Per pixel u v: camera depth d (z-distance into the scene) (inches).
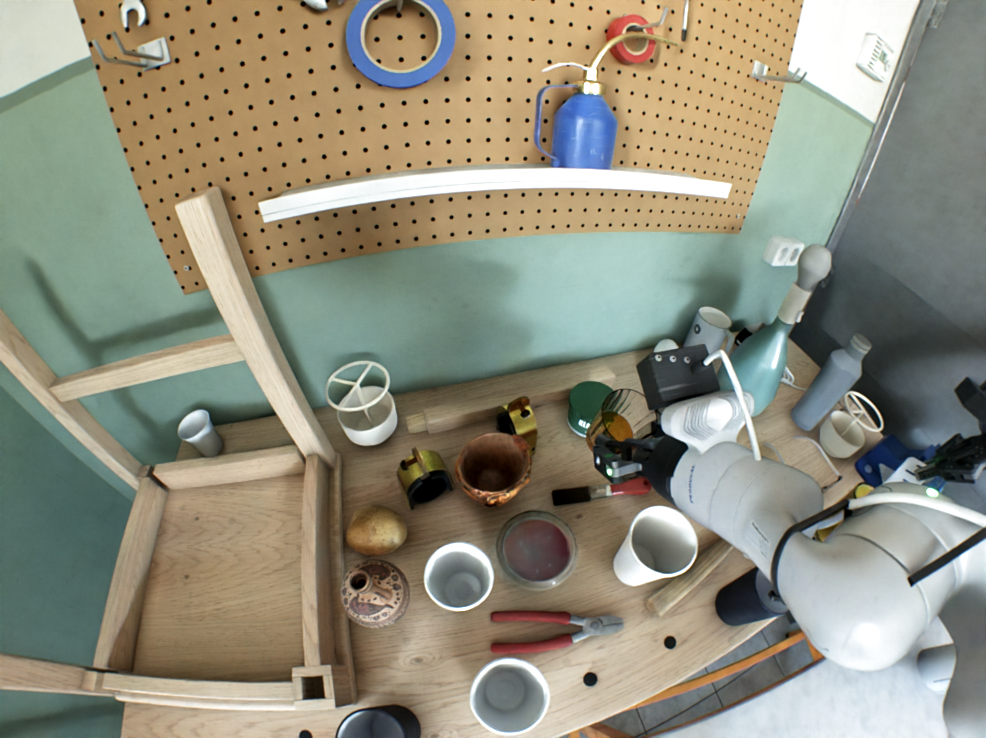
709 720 14.66
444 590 16.26
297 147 12.98
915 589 2.84
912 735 9.34
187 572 14.38
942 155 14.21
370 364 21.75
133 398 19.30
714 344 27.65
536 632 14.74
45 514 15.59
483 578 15.78
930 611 2.63
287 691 9.83
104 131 9.12
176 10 7.03
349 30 9.42
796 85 15.53
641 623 14.70
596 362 29.21
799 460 21.26
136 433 21.42
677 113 15.76
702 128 16.59
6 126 6.42
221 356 13.21
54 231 10.49
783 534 5.55
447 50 10.90
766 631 35.91
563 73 13.51
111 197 11.17
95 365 16.43
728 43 12.85
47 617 12.62
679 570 13.22
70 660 12.88
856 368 18.29
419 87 12.74
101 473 22.91
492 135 15.09
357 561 17.16
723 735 13.69
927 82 13.04
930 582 2.77
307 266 17.95
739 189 20.16
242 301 11.66
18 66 5.40
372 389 23.53
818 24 12.24
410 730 9.29
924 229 17.80
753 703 14.80
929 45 11.56
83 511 19.81
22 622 10.59
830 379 20.03
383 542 16.31
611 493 19.96
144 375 12.33
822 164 20.64
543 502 20.16
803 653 32.02
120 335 16.04
